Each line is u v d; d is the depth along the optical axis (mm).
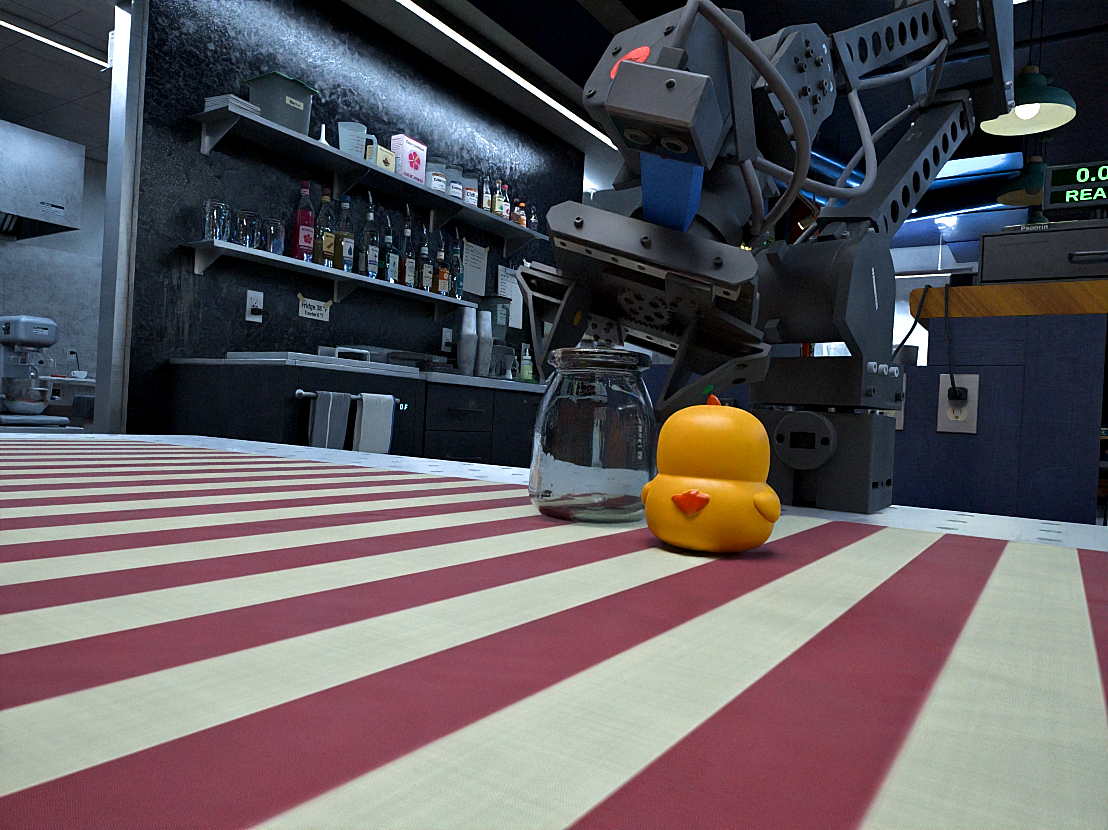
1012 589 266
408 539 302
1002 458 1451
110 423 2494
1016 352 1444
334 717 125
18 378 4302
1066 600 252
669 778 110
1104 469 10442
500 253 4133
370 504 406
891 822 101
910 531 416
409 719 126
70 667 141
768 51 436
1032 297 1433
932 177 655
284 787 101
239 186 2809
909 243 9931
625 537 338
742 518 292
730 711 137
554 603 210
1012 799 109
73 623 168
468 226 3901
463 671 151
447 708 131
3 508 324
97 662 144
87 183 6749
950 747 126
